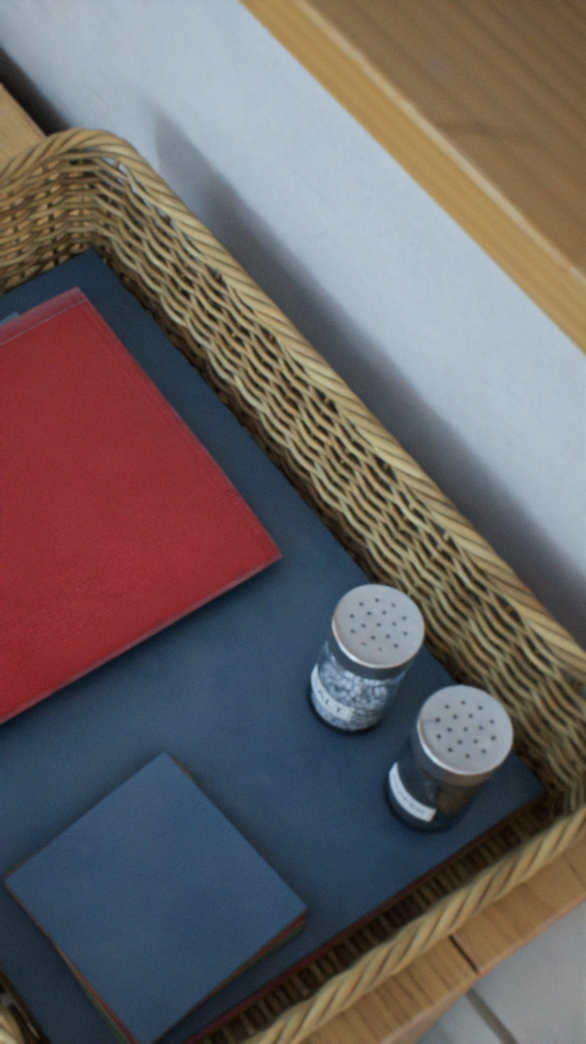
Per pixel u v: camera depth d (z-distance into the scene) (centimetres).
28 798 80.6
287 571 86.1
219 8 81.4
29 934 77.5
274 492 88.3
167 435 88.3
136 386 89.7
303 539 87.0
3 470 87.4
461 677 84.5
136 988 74.9
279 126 82.3
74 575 84.6
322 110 78.1
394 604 75.5
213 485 86.8
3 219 92.4
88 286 94.5
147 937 75.9
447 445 84.2
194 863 77.5
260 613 85.0
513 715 82.3
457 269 75.2
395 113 38.4
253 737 81.9
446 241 74.8
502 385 76.9
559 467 76.3
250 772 81.1
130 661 83.8
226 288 87.8
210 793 80.6
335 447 85.1
